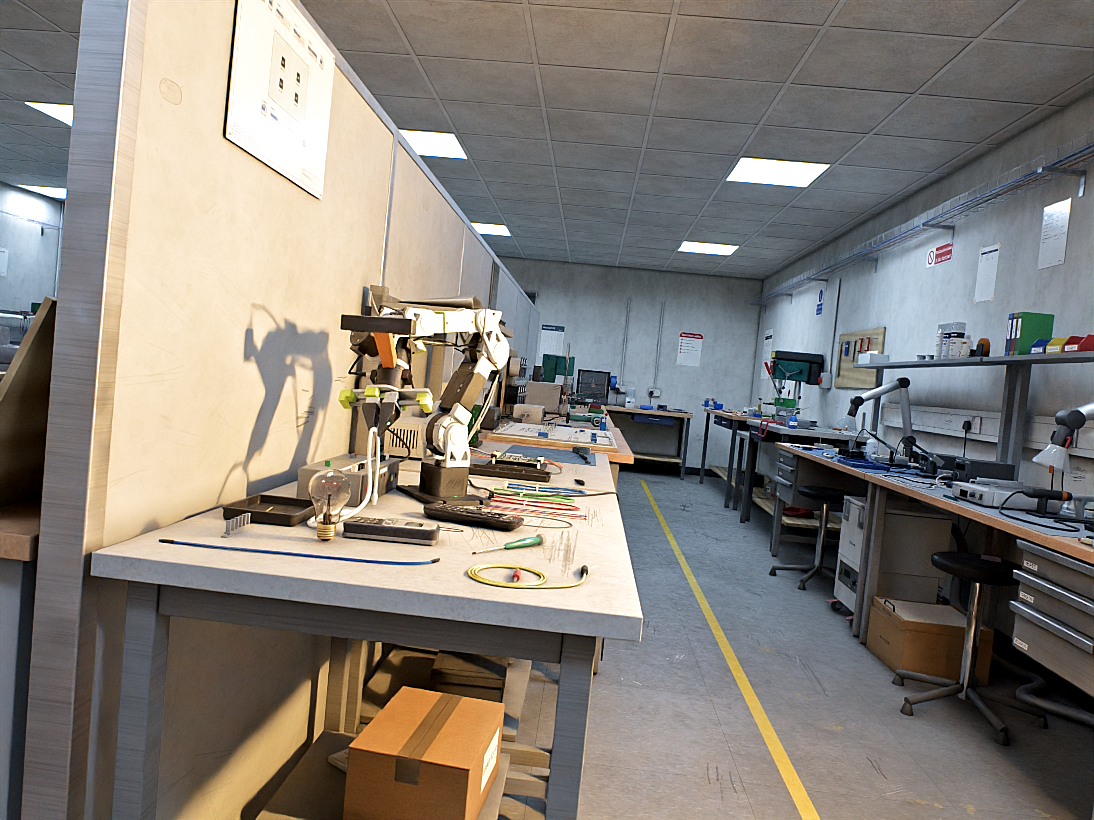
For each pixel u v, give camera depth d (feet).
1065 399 11.014
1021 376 11.548
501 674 6.767
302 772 5.370
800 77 11.638
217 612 3.142
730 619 12.482
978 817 7.000
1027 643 7.419
